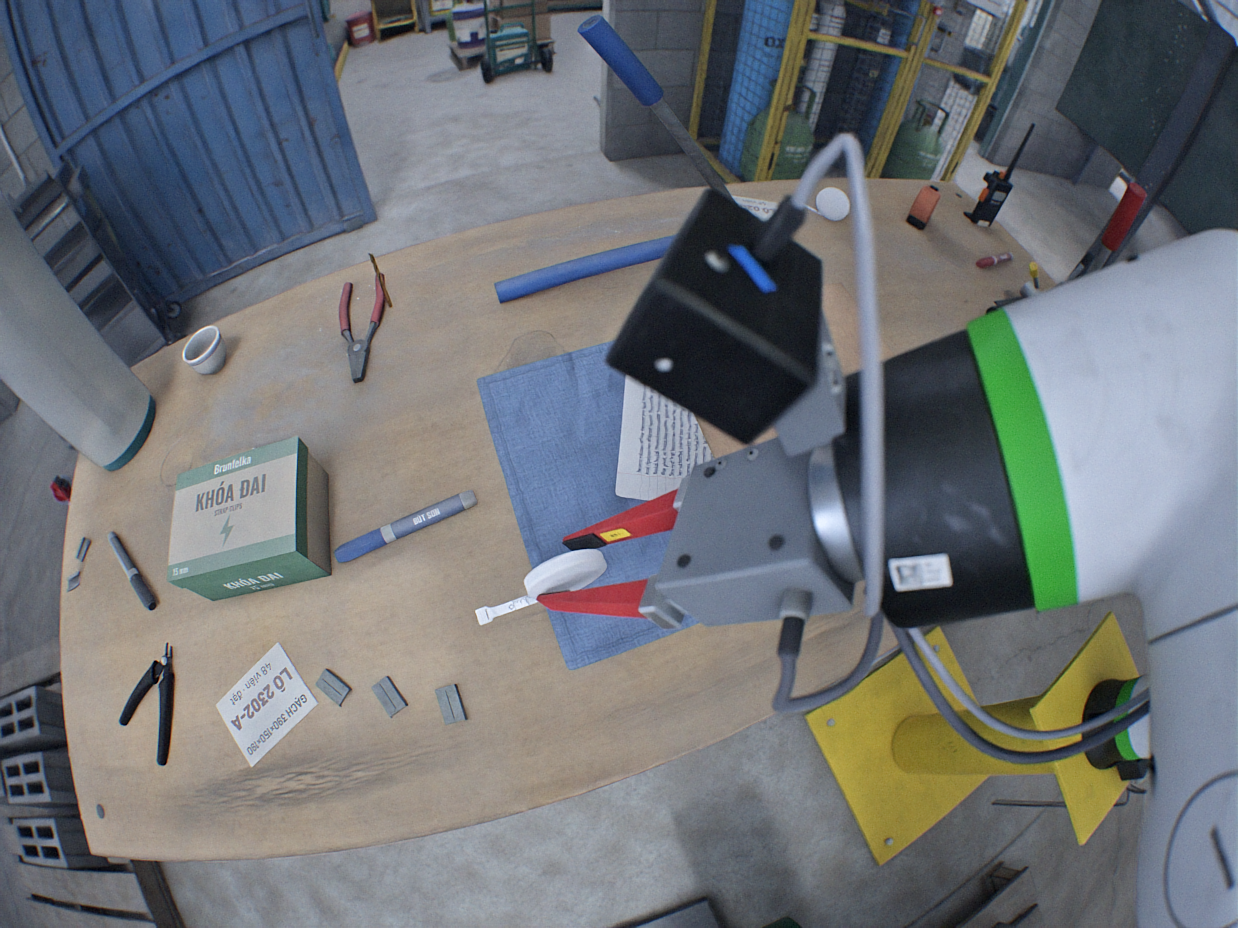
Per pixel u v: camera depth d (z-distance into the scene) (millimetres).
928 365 136
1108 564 94
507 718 363
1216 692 51
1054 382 99
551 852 954
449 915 849
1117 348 85
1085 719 509
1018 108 2388
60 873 470
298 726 340
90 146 864
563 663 387
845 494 143
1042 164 3005
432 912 847
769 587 185
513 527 438
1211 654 56
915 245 688
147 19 634
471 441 476
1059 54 1874
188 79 963
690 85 1947
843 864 941
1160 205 4178
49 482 1255
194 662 350
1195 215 404
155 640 352
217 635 366
